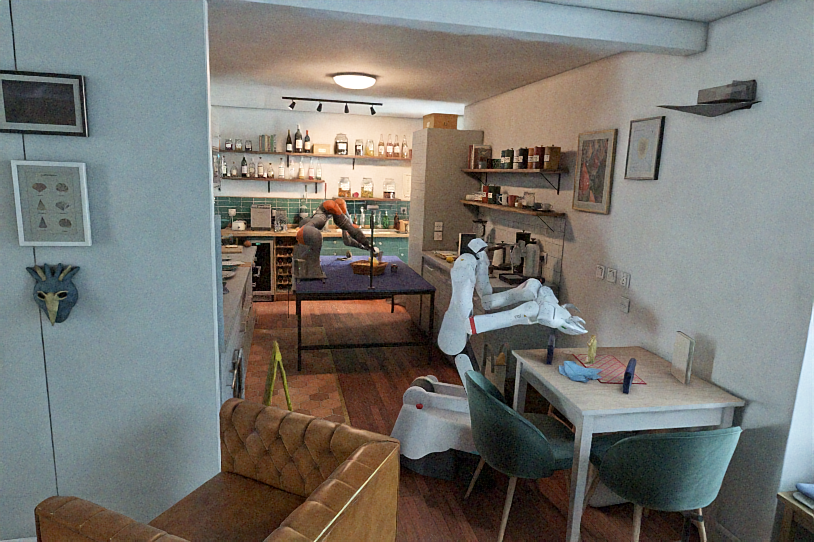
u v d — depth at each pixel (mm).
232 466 2107
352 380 4212
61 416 2131
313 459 1931
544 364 2620
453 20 2199
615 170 3183
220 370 2310
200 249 2135
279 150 6800
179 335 2180
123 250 2068
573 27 2327
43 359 2075
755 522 2258
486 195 4801
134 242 2072
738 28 2322
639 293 2979
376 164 7129
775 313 2159
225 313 2791
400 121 7095
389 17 2146
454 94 4947
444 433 2778
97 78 1936
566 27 2320
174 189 2070
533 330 3852
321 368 4445
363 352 4878
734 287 2353
